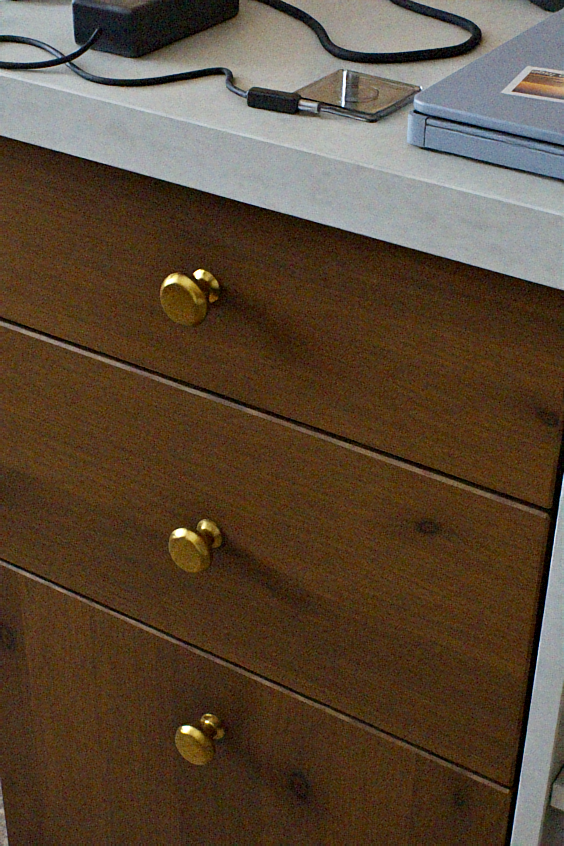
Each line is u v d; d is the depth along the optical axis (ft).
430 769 2.859
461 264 2.286
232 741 3.171
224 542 2.891
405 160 2.205
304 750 3.048
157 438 2.861
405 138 2.284
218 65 2.575
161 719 3.279
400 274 2.360
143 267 2.671
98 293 2.768
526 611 2.537
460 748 2.785
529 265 2.112
